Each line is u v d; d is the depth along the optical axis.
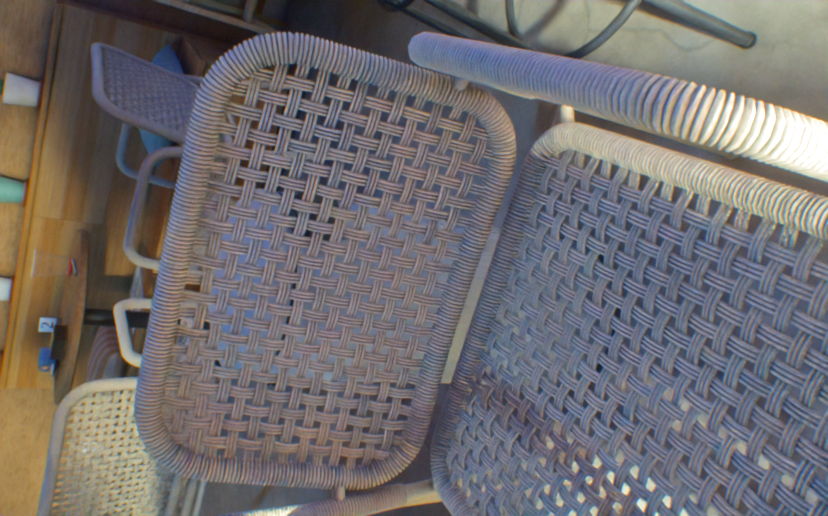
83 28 2.657
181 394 0.743
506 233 0.790
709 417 0.562
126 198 3.022
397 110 0.698
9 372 3.160
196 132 0.651
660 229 0.621
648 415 0.619
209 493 3.188
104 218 3.022
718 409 0.556
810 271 0.500
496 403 0.790
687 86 0.352
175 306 0.708
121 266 3.153
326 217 0.729
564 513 0.682
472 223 0.771
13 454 3.525
